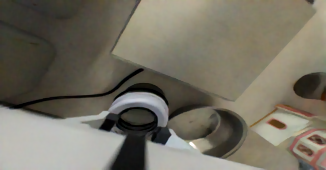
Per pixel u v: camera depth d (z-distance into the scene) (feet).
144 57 0.404
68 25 0.497
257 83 0.695
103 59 0.556
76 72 0.562
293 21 0.421
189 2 0.365
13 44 0.353
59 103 0.602
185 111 0.517
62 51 0.526
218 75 0.457
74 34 0.510
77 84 0.581
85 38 0.520
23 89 0.485
